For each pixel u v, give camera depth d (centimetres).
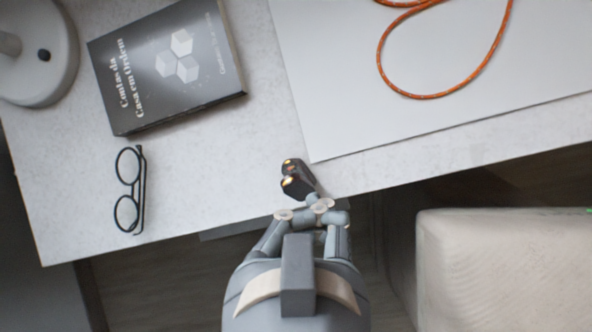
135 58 30.5
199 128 31.5
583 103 24.4
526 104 24.9
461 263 23.5
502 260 22.6
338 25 27.5
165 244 119.7
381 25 26.8
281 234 15.6
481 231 24.3
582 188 88.9
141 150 31.5
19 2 32.8
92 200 35.0
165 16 29.5
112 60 31.1
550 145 25.0
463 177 58.4
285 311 9.2
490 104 25.4
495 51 25.1
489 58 24.8
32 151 36.3
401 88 26.8
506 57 25.0
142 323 124.7
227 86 28.7
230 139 30.9
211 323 118.0
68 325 113.1
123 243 34.5
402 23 26.4
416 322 59.1
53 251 36.7
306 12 28.1
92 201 35.0
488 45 25.2
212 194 31.8
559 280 21.6
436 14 25.8
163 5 31.4
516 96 25.0
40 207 36.7
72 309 116.1
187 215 32.6
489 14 25.0
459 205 43.9
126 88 31.0
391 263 75.5
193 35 29.0
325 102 28.3
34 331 101.8
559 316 21.7
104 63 31.3
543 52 24.4
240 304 10.7
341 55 27.7
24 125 36.3
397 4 26.0
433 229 27.8
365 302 11.7
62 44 32.3
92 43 31.4
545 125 25.0
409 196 60.6
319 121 28.5
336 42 27.7
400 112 27.0
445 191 50.8
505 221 26.1
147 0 31.7
